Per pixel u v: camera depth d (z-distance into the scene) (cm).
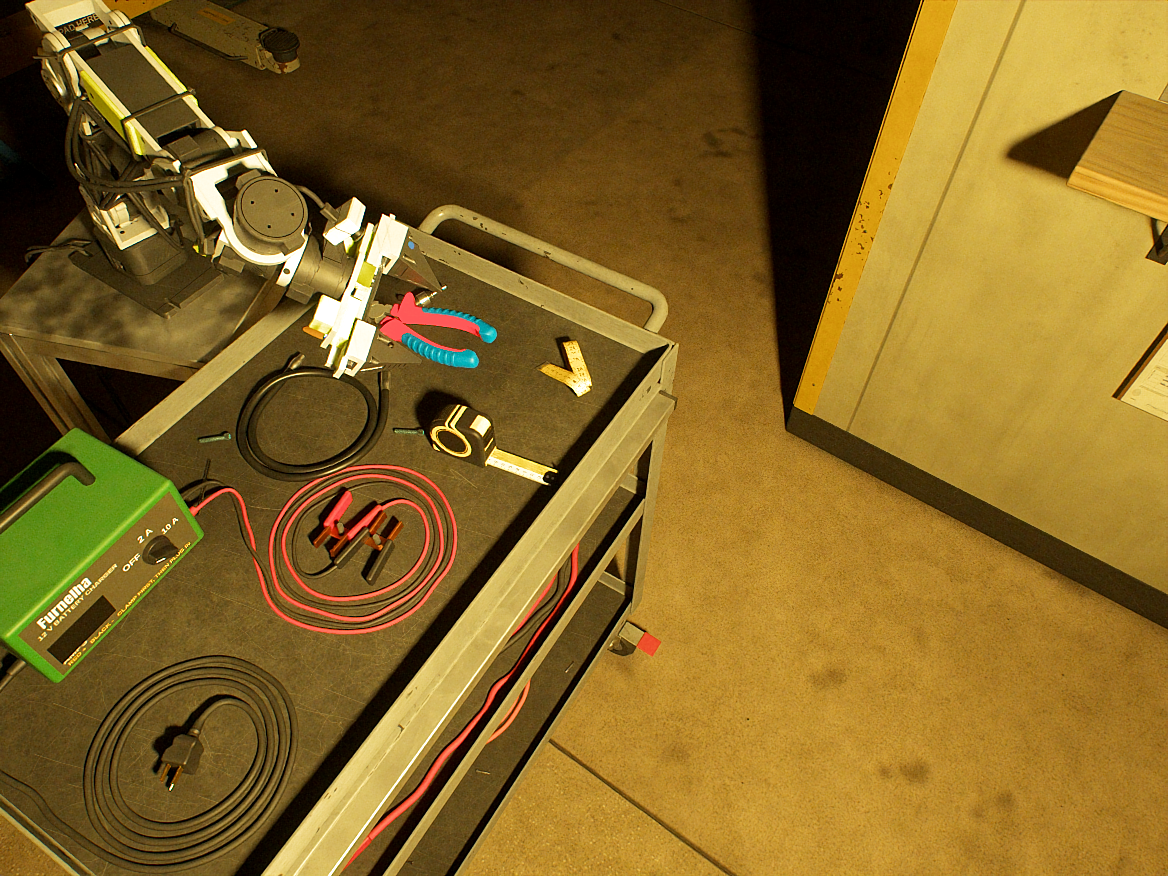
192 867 80.3
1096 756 172.5
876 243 170.4
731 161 292.8
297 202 79.6
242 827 82.7
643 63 330.4
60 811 83.3
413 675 92.3
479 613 96.2
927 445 196.8
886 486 211.7
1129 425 163.5
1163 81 124.7
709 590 193.3
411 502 105.2
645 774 168.5
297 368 118.0
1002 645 186.7
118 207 113.3
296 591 98.1
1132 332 151.5
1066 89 132.8
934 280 168.1
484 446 106.2
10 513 84.6
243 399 115.2
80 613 88.2
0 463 210.6
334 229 83.7
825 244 267.2
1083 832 163.6
